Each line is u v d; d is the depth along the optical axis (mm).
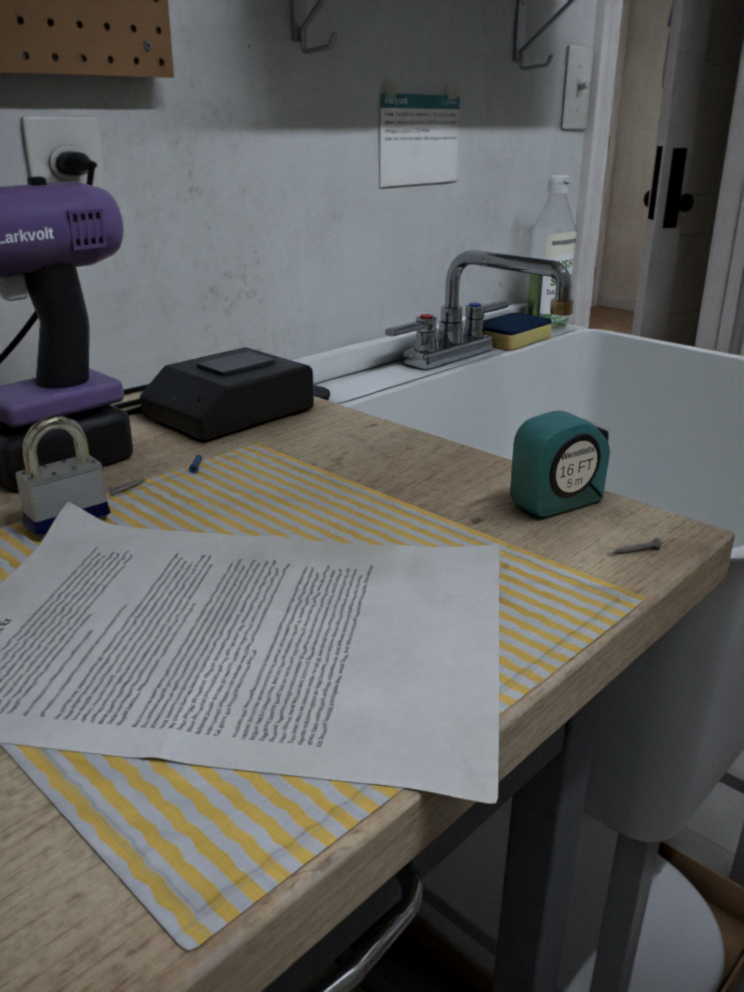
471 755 364
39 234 571
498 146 1155
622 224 5276
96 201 601
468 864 1323
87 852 315
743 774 1591
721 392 1151
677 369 1187
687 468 1213
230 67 817
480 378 1095
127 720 382
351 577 502
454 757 362
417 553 529
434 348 1060
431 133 1048
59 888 300
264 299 934
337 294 1014
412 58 990
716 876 1298
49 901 294
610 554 533
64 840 320
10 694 398
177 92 784
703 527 569
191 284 858
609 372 1262
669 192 2362
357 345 1033
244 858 312
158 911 290
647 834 771
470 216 1155
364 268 1034
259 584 492
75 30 678
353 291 1032
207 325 888
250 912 291
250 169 870
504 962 741
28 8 647
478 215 1167
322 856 314
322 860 312
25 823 327
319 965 435
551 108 1219
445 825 370
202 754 362
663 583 500
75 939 281
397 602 477
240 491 617
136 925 286
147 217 800
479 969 1149
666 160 2317
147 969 271
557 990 962
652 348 1205
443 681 410
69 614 463
